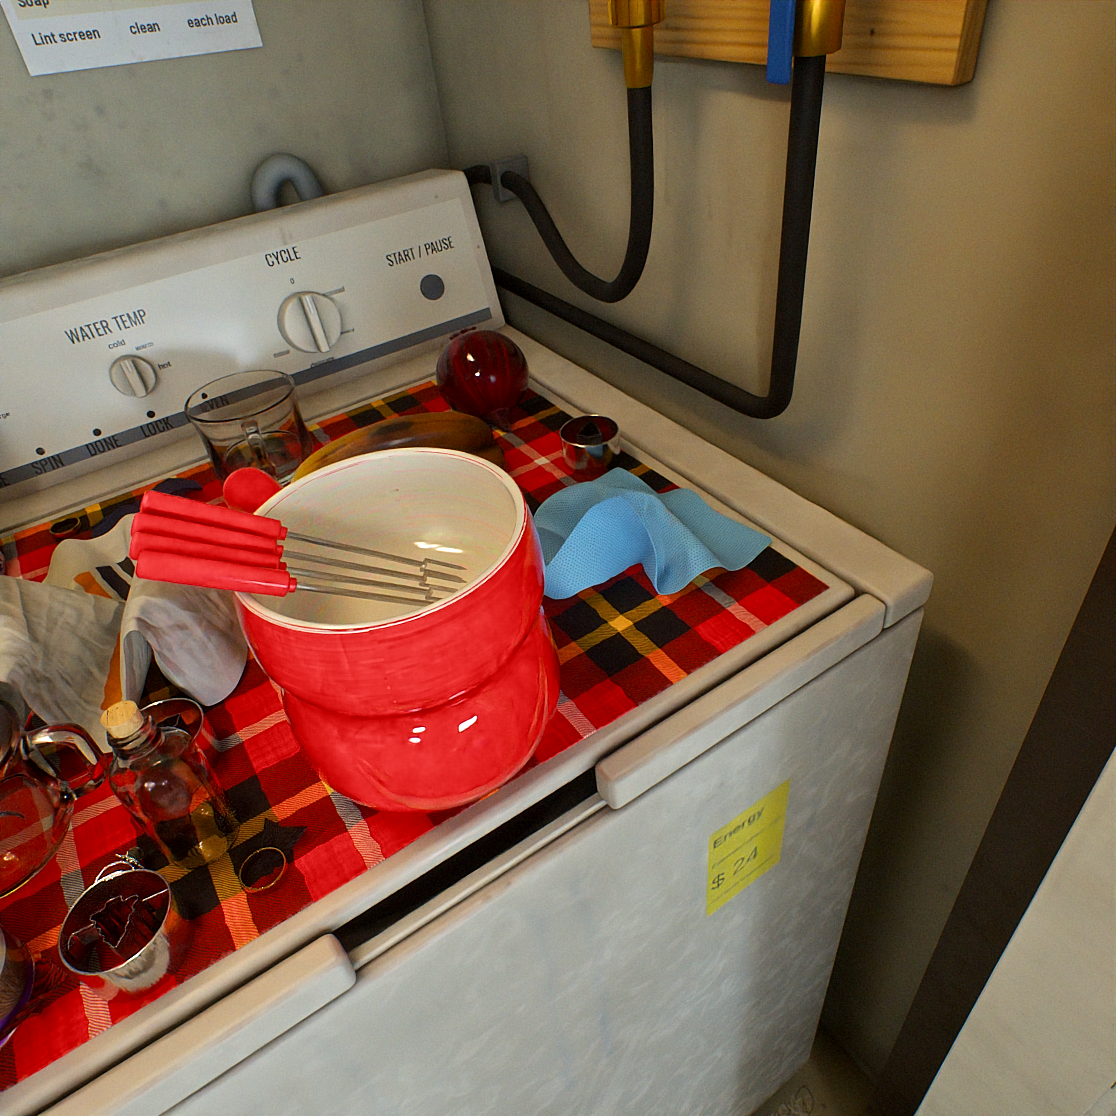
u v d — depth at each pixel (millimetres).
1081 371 461
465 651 342
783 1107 1077
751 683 470
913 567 535
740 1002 756
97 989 349
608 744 447
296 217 762
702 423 785
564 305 856
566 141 778
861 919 930
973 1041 470
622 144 711
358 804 427
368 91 907
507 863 425
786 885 665
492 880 422
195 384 752
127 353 717
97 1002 358
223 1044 346
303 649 330
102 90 775
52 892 402
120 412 727
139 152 815
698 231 676
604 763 436
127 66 777
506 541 435
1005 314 484
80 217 813
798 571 538
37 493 707
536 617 382
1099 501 484
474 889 417
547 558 532
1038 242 451
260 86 846
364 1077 428
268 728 472
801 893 698
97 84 771
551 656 418
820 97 467
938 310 520
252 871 401
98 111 781
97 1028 349
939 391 545
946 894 774
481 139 909
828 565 547
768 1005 817
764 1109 1078
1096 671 465
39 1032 350
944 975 727
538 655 405
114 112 788
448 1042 462
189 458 731
